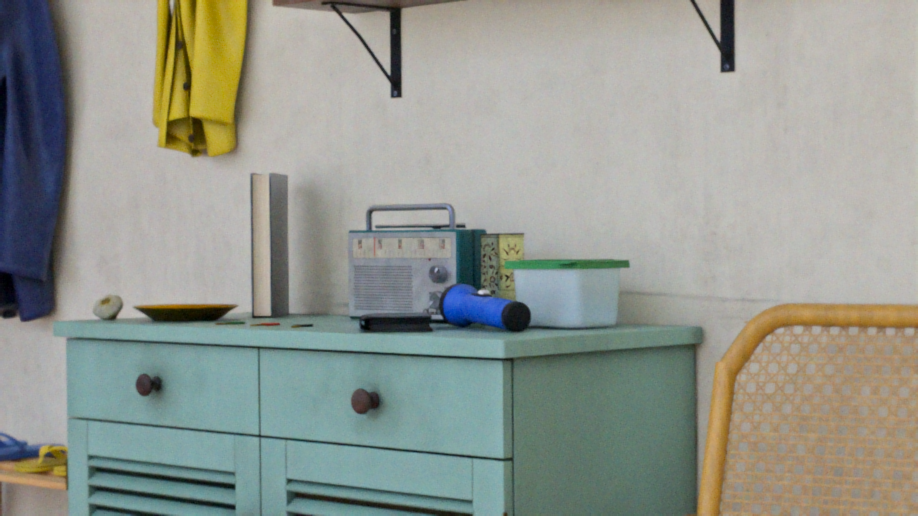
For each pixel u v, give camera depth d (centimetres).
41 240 380.8
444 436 258.5
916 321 244.6
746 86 274.3
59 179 382.1
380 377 266.7
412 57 319.5
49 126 382.7
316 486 276.8
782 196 270.5
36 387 394.4
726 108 276.7
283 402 280.5
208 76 342.8
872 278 260.8
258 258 321.5
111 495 311.1
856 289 262.6
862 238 261.8
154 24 366.0
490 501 253.1
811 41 266.8
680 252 282.7
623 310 290.1
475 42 309.8
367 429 268.6
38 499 394.6
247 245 348.7
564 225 297.7
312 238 336.8
